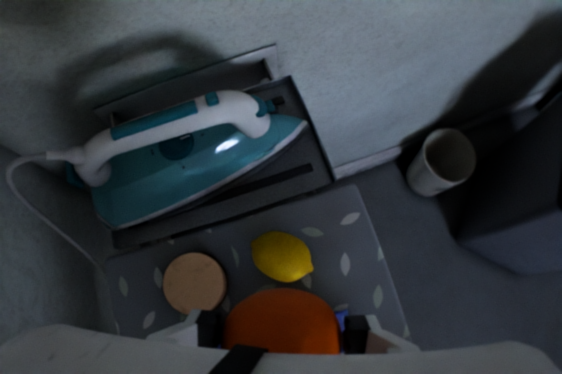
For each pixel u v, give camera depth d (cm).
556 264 73.2
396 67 64.2
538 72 86.6
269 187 44.5
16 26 34.6
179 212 45.0
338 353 13.9
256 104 36.2
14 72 40.8
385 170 125.2
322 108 73.2
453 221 112.2
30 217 56.3
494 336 93.5
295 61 55.0
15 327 42.9
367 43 54.5
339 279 37.8
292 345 13.1
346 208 40.4
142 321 41.1
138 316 41.4
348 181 127.3
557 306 88.2
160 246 44.0
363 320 14.1
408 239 114.6
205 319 15.4
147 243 47.1
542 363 7.0
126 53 44.1
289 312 14.1
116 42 41.7
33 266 52.4
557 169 58.8
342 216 40.2
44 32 36.8
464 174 99.4
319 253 39.4
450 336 98.6
